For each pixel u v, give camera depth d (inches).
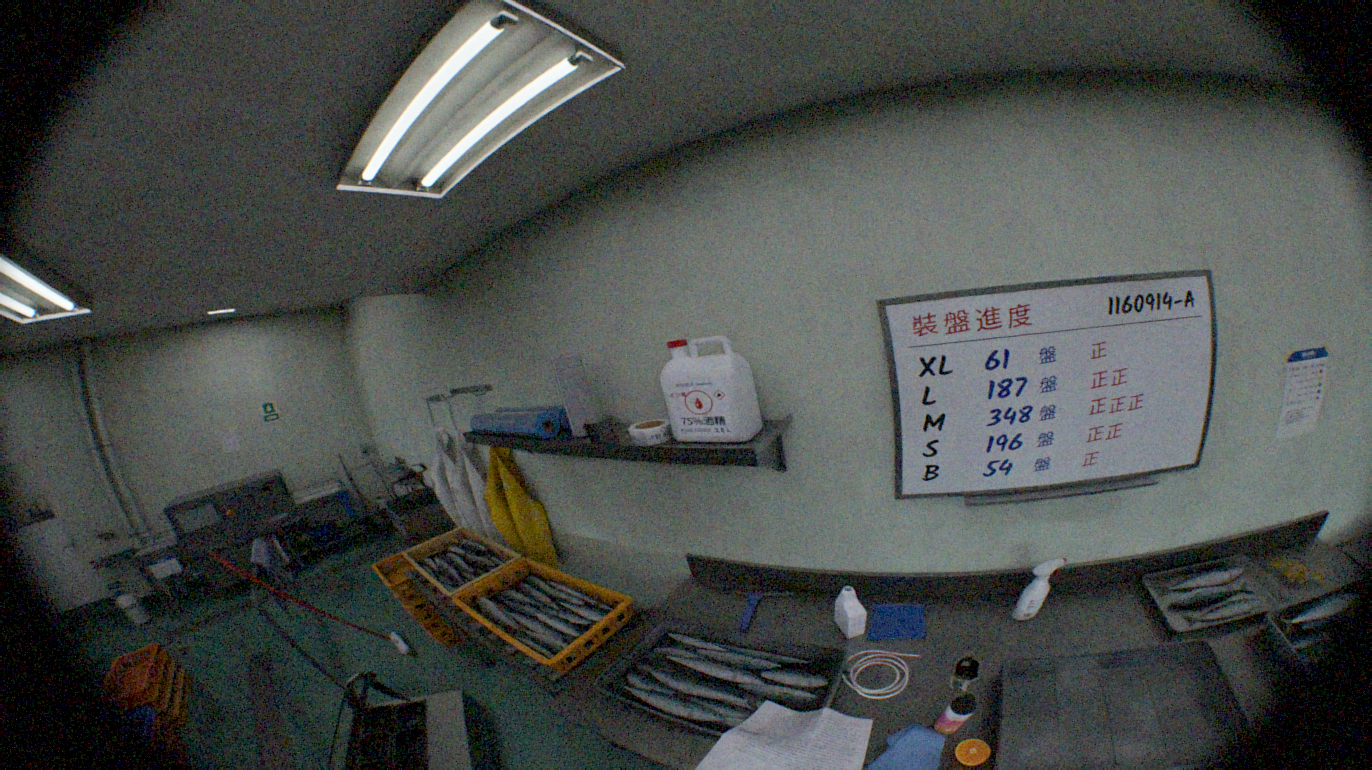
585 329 46.71
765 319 35.41
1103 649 12.06
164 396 50.45
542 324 50.65
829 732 14.87
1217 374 13.01
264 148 11.44
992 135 20.05
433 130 18.71
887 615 29.76
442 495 75.70
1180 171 10.74
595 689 24.14
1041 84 15.12
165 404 50.52
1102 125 13.72
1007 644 19.00
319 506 89.84
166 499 42.47
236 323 80.98
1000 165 20.82
